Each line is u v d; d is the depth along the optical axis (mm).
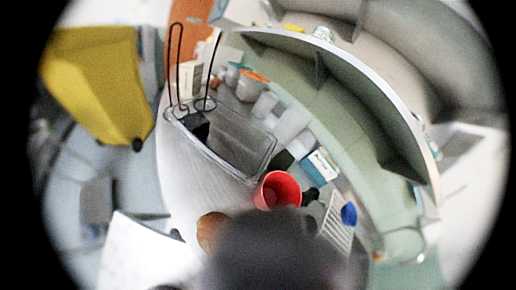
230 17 267
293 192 218
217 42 185
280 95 559
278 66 499
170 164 170
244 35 353
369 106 222
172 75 389
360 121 302
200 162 225
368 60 184
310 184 358
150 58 495
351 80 191
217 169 240
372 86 114
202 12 526
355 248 216
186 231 100
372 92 133
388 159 220
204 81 455
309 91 434
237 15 273
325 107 405
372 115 254
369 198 292
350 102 313
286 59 449
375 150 268
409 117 58
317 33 144
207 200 174
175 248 101
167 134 206
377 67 169
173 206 118
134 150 422
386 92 85
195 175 196
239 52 575
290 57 428
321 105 416
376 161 268
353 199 349
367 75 103
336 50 125
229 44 763
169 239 111
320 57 200
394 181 190
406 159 116
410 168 94
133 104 355
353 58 108
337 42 237
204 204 164
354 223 217
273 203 239
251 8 258
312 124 477
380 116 182
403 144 109
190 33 737
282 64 478
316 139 459
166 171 153
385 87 84
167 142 194
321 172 364
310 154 421
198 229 100
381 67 155
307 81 422
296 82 464
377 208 246
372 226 235
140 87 376
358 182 344
